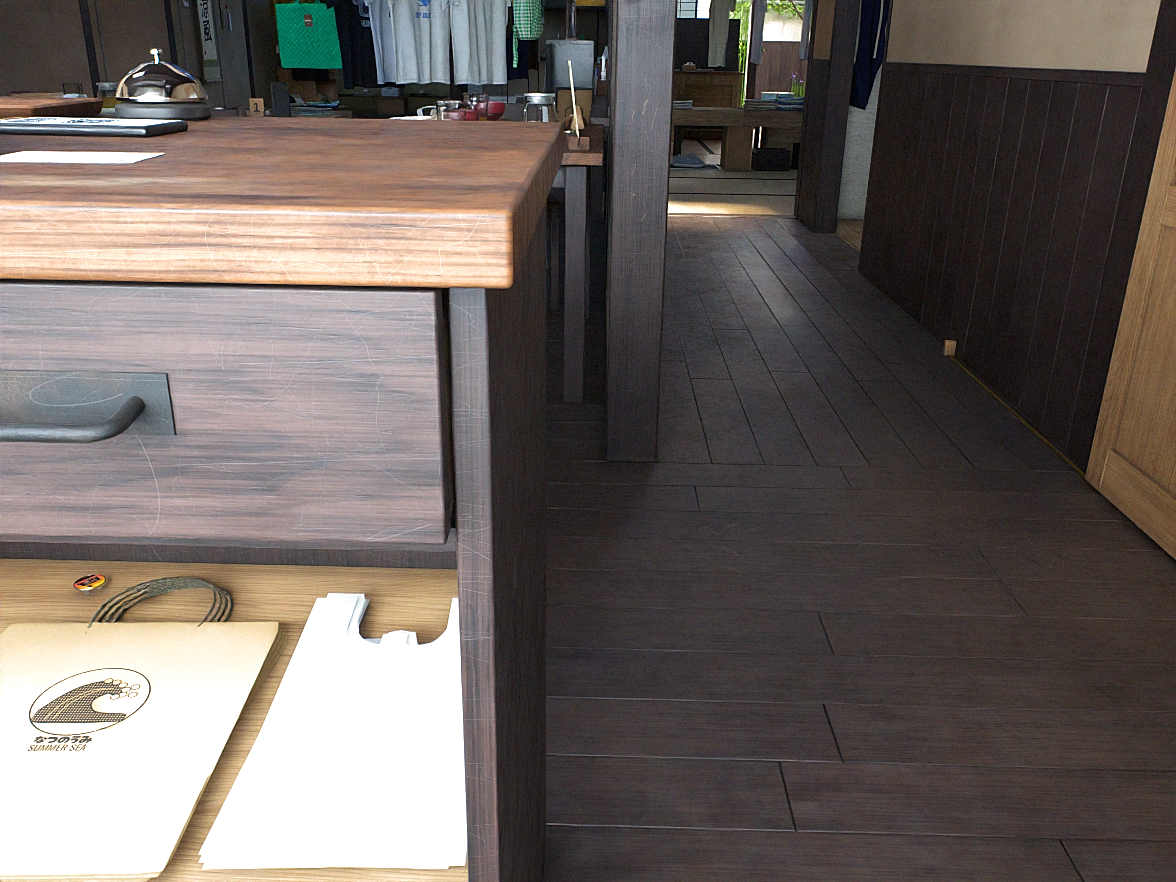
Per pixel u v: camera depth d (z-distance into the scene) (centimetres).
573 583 187.9
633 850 125.4
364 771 77.1
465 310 48.1
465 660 55.5
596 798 134.1
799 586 188.2
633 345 232.7
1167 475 204.2
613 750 143.2
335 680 88.1
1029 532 211.3
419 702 85.3
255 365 47.4
